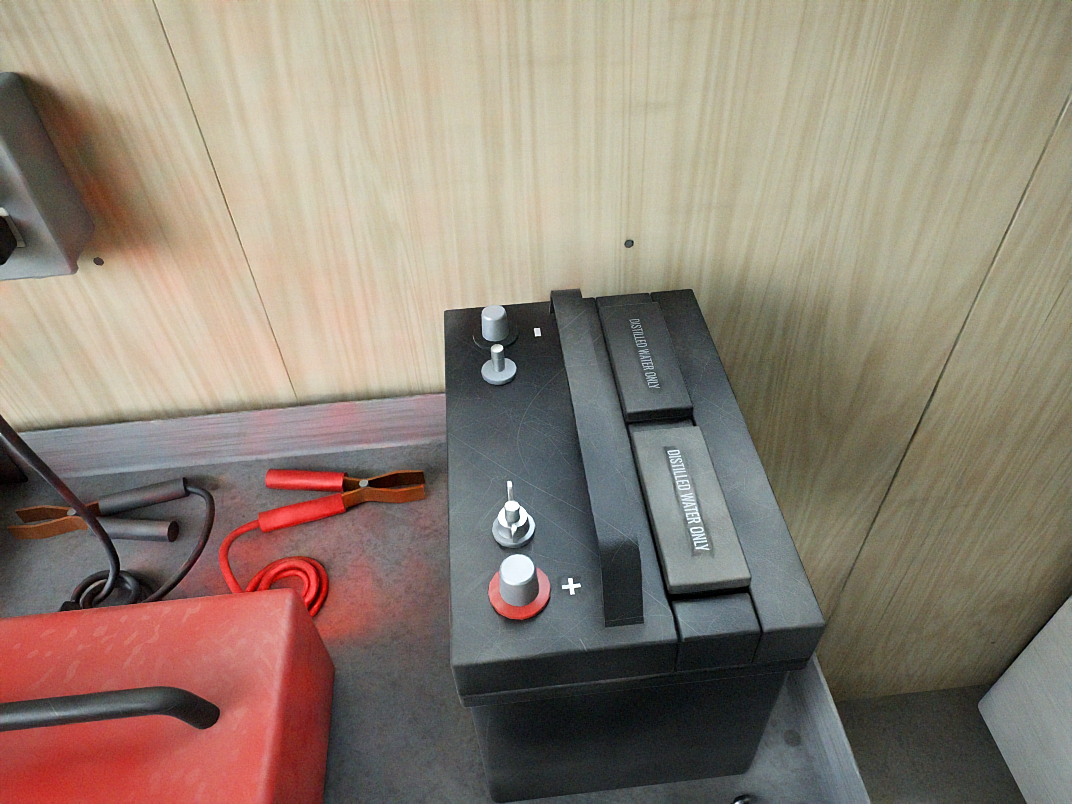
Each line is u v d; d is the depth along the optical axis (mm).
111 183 538
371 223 580
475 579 374
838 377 750
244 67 493
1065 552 1035
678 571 364
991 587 1083
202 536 624
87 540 644
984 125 575
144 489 659
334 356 667
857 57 529
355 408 675
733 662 369
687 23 501
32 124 488
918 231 637
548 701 388
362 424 690
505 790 470
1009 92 558
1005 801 1194
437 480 678
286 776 416
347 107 517
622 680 371
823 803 484
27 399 666
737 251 633
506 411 455
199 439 682
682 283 650
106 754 405
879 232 634
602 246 616
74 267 518
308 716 467
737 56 520
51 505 672
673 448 418
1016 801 1193
